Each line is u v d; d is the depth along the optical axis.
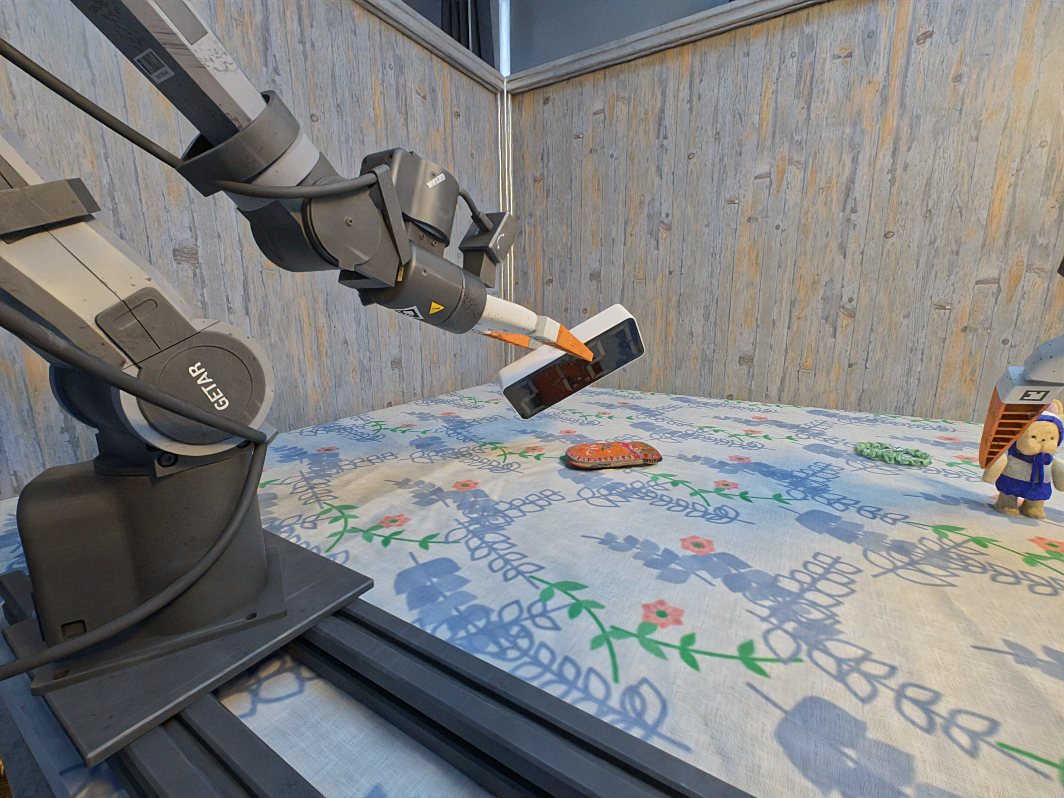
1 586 0.275
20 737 0.464
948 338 0.749
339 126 0.748
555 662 0.251
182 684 0.193
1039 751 0.199
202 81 0.212
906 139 0.734
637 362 1.036
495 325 0.405
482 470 0.546
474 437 0.685
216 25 0.588
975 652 0.256
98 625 0.206
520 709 0.191
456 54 0.917
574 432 0.708
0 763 0.723
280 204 0.247
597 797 0.154
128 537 0.206
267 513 0.436
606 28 1.712
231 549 0.228
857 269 0.796
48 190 0.162
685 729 0.211
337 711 0.221
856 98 0.758
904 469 0.539
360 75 0.771
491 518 0.422
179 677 0.197
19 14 0.448
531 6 1.856
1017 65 0.658
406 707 0.209
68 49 0.478
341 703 0.226
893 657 0.253
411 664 0.211
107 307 0.172
